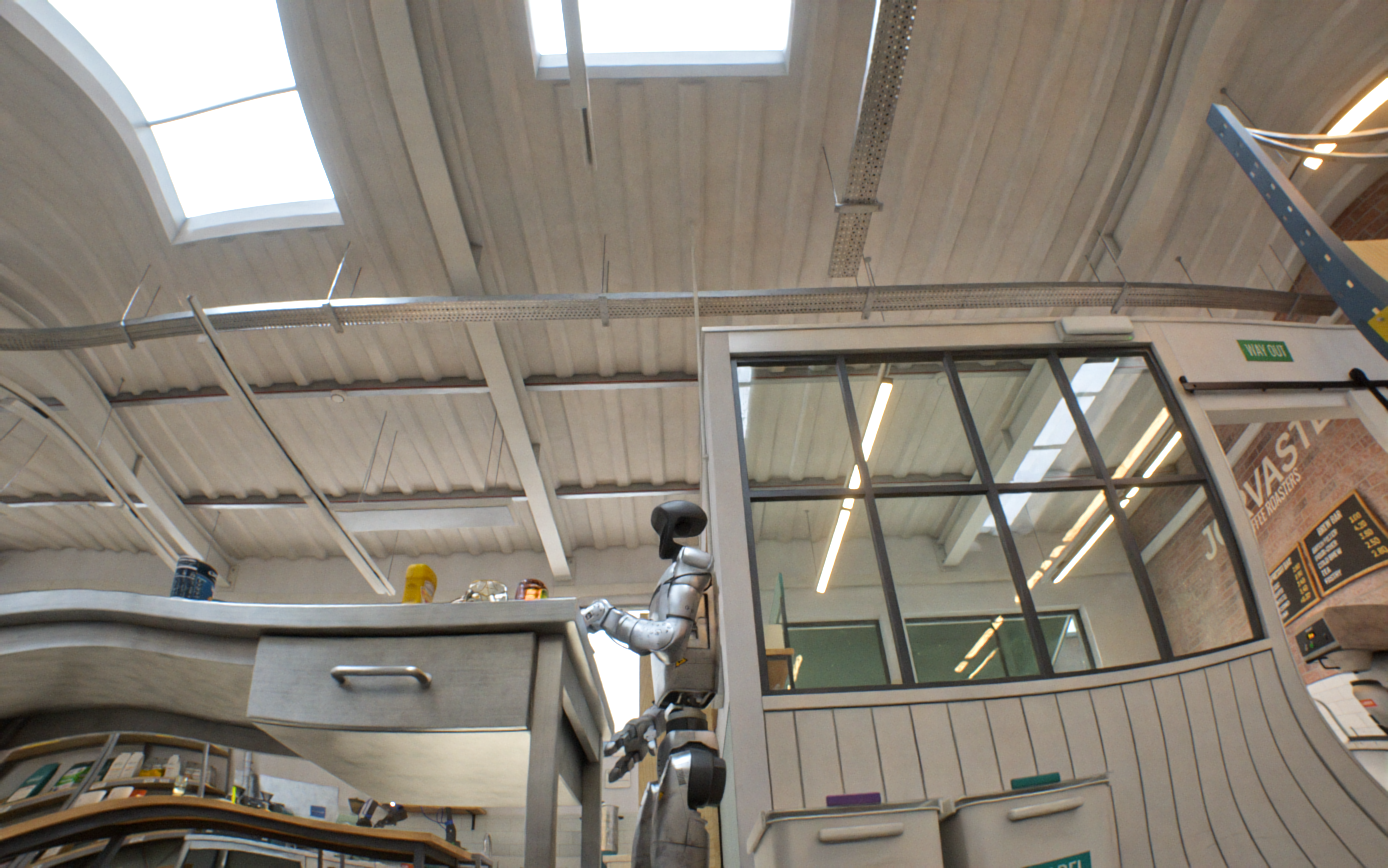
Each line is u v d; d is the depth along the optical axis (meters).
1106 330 3.152
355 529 5.074
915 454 6.178
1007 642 7.516
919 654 7.533
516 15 3.233
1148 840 1.959
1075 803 1.525
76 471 5.773
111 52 3.295
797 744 2.195
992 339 3.190
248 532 6.686
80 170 3.514
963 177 4.003
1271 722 2.152
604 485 6.327
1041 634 2.423
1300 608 4.621
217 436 5.541
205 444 5.574
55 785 5.450
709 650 1.552
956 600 6.945
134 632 1.154
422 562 7.109
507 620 1.154
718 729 3.076
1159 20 3.221
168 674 1.379
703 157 3.857
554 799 1.050
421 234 4.128
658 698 1.564
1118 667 2.352
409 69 3.048
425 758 1.222
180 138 3.732
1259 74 3.415
